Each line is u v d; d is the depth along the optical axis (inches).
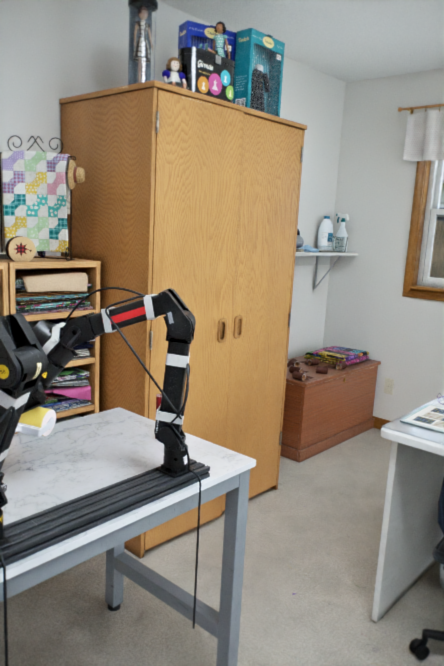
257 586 87.60
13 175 86.13
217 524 105.24
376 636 78.03
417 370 152.33
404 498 80.42
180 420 53.27
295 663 72.41
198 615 68.03
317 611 82.55
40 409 53.47
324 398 139.63
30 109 91.93
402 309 153.38
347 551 98.53
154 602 82.67
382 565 78.82
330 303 168.33
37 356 38.18
